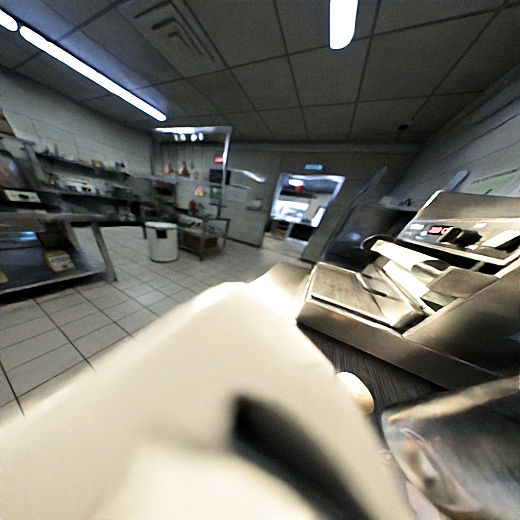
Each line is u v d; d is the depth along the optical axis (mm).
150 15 1013
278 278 542
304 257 3091
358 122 1695
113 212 3209
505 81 905
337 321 277
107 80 1713
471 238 215
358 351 288
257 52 1138
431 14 785
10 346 763
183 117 2304
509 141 689
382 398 214
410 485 142
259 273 2172
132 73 1587
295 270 652
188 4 932
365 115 1571
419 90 1200
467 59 945
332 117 1692
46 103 2188
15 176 879
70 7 1067
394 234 1238
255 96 1590
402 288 348
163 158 3775
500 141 739
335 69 1157
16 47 1525
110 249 2059
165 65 1409
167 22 1038
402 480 146
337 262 974
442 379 232
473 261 380
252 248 3434
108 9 1040
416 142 1829
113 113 2600
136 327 991
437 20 806
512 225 178
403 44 930
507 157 654
